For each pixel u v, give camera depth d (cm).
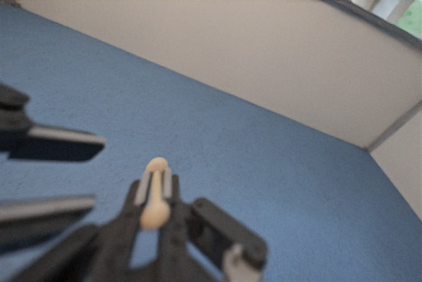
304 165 54.4
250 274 7.7
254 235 9.0
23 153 8.7
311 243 34.5
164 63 70.3
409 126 70.4
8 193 23.3
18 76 39.0
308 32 59.5
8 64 40.6
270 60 65.7
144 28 63.8
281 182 44.6
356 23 56.7
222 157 43.6
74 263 7.1
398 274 36.5
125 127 39.3
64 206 7.6
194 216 9.9
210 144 45.6
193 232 9.9
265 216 35.3
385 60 61.9
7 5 61.4
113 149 34.0
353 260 35.1
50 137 9.0
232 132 53.5
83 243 7.2
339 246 36.4
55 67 45.9
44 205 7.1
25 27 55.0
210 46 65.0
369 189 57.9
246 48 64.2
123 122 40.2
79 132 10.7
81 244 7.1
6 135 8.0
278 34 60.7
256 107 74.2
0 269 18.4
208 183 36.2
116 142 35.4
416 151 64.4
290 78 68.8
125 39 66.6
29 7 63.6
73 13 63.3
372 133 79.0
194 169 37.6
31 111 33.7
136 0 59.1
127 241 7.2
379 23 54.4
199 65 69.4
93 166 30.1
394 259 39.2
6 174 24.7
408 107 70.7
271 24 59.2
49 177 26.4
